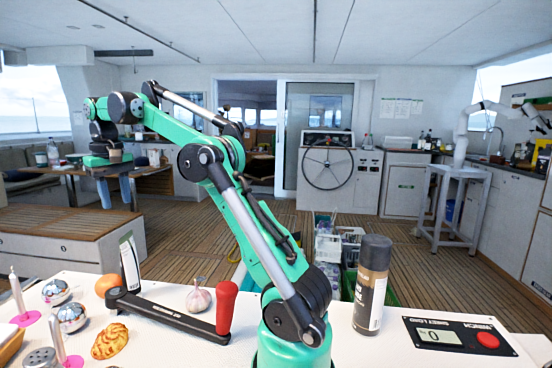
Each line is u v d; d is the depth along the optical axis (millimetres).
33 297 591
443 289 2029
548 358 497
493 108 2296
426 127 3925
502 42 2589
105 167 482
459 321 549
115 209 3625
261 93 7592
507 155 2902
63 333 476
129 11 2119
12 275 495
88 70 3759
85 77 3718
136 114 404
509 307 1828
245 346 482
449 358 463
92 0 1919
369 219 3503
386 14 2053
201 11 2098
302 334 243
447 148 3504
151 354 459
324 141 3756
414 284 2088
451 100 3798
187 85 4263
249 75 3995
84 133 3996
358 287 503
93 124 464
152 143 3918
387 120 3978
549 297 1726
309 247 2680
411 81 3814
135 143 3954
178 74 4242
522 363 449
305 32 2538
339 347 484
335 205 3724
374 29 2392
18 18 2226
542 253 1819
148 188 3159
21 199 2856
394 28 2348
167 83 4298
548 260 1764
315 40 2581
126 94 397
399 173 3405
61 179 3588
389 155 3399
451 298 1923
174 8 2049
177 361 447
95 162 466
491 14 1955
